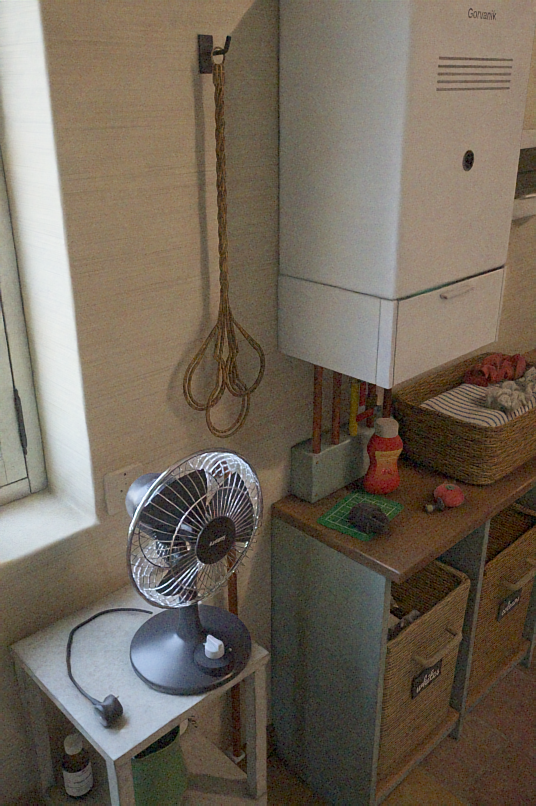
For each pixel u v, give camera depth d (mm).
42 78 1082
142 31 1157
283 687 1894
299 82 1333
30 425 1422
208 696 1182
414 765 1916
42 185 1170
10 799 1416
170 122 1239
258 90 1351
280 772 1973
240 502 1137
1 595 1270
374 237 1308
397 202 1253
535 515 2105
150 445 1411
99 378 1285
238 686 1763
